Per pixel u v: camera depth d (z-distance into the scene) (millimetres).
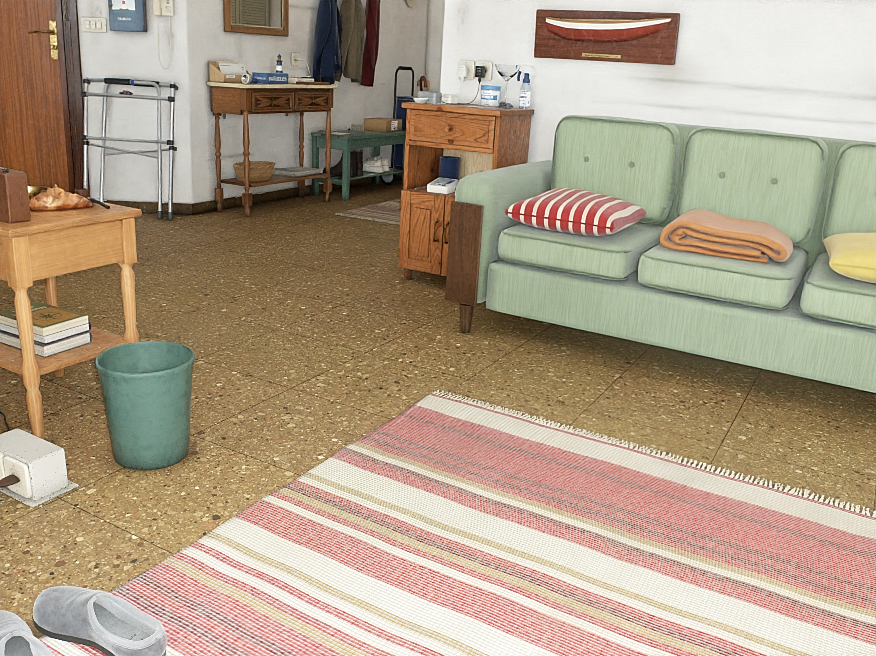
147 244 4095
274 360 2626
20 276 1826
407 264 3634
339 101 5947
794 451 2178
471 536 1694
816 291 2332
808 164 2668
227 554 1579
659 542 1707
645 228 2962
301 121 5540
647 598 1519
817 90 2941
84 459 1922
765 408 2460
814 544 1726
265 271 3703
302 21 5409
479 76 3559
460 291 2903
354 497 1820
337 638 1368
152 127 4738
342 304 3268
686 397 2512
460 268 2879
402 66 6365
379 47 6243
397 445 2078
